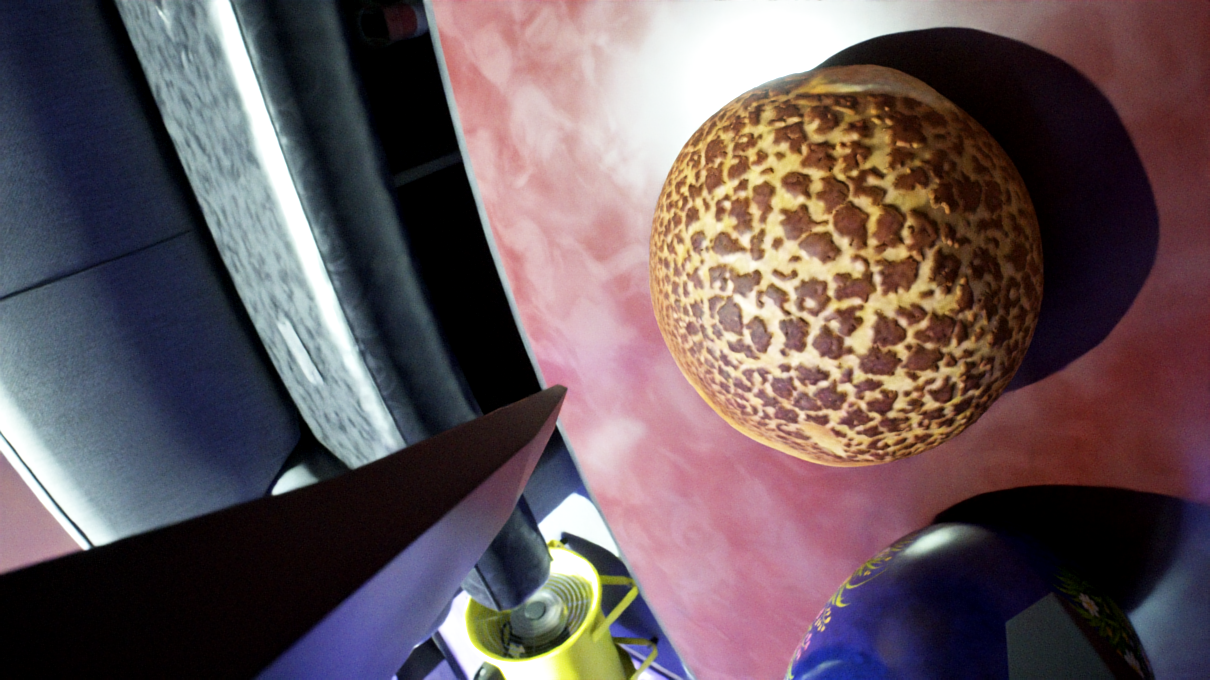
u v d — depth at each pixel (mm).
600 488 367
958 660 139
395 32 1004
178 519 1145
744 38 182
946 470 202
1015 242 126
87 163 962
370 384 899
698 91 202
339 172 789
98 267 1005
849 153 126
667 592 372
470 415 989
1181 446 149
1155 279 138
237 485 1210
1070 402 164
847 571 257
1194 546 156
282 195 779
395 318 889
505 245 317
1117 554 173
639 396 299
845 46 164
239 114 748
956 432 145
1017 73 139
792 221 130
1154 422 151
